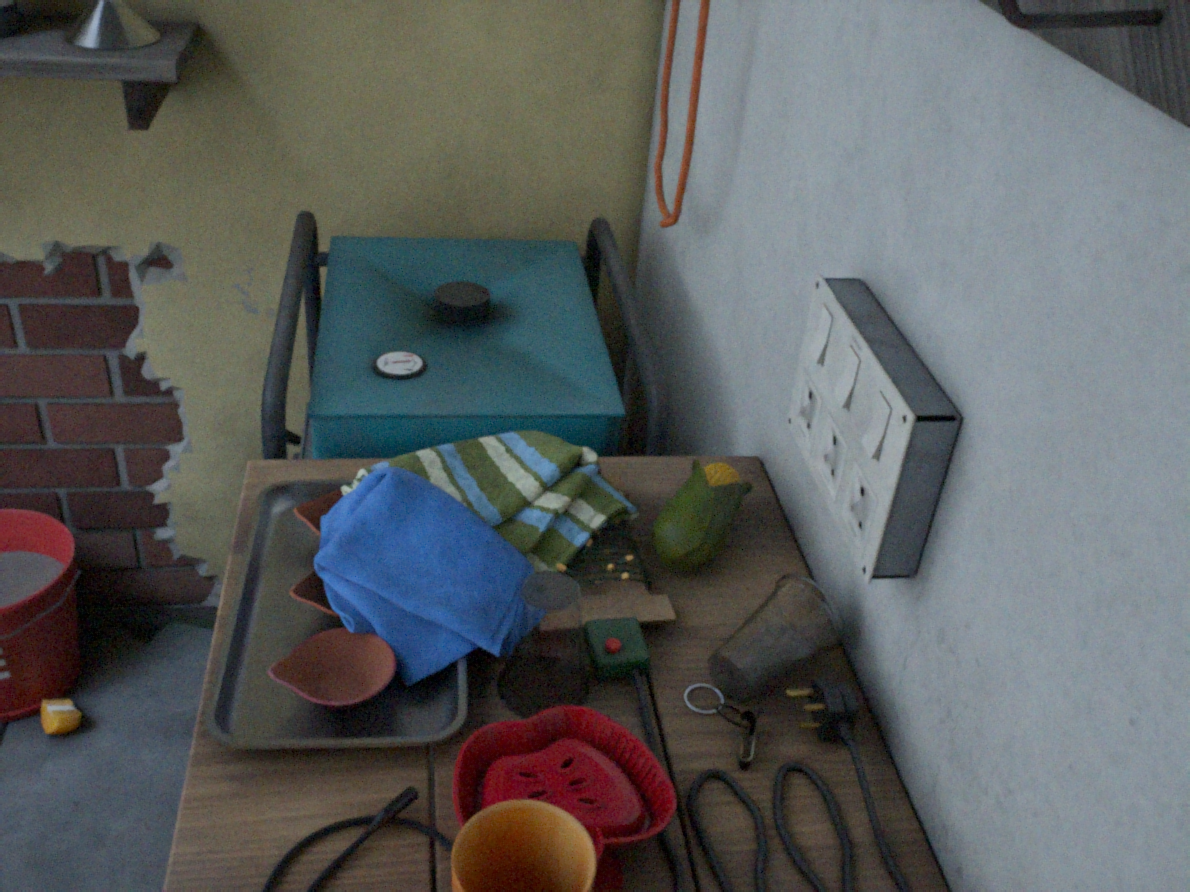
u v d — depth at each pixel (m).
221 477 1.934
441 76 1.618
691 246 1.461
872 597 0.893
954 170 0.753
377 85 1.613
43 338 1.766
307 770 0.800
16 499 1.916
